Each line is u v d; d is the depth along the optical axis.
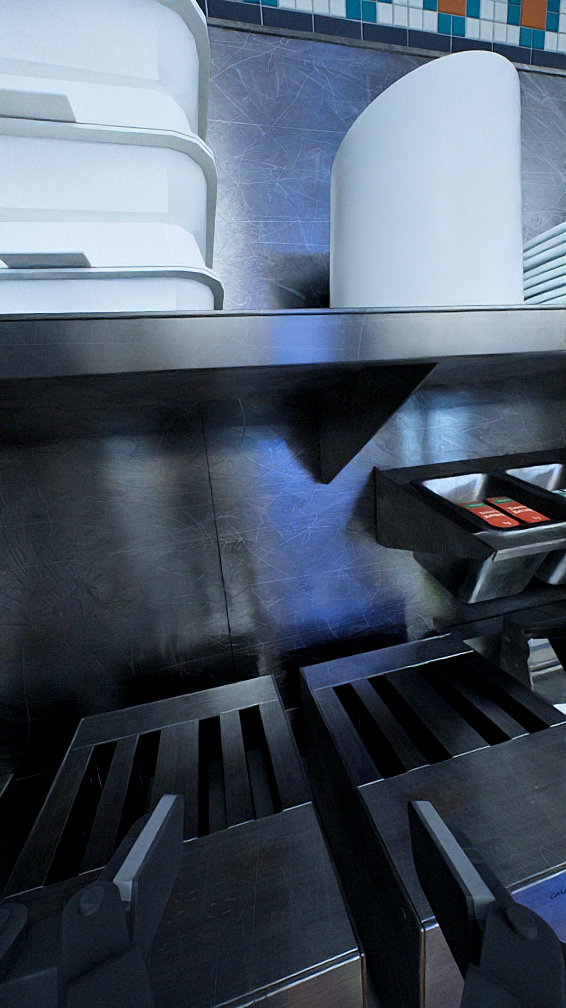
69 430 0.460
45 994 0.062
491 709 0.410
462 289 0.273
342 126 0.461
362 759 0.363
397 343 0.216
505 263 0.276
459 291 0.273
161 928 0.248
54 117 0.183
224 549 0.539
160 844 0.092
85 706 0.539
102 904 0.071
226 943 0.237
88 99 0.196
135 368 0.186
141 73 0.203
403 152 0.271
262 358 0.200
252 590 0.563
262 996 0.212
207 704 0.464
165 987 0.220
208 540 0.530
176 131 0.198
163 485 0.500
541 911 0.260
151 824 0.097
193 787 0.350
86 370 0.181
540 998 0.054
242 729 0.444
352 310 0.206
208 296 0.235
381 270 0.295
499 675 0.464
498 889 0.078
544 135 0.523
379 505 0.568
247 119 0.436
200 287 0.227
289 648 0.599
